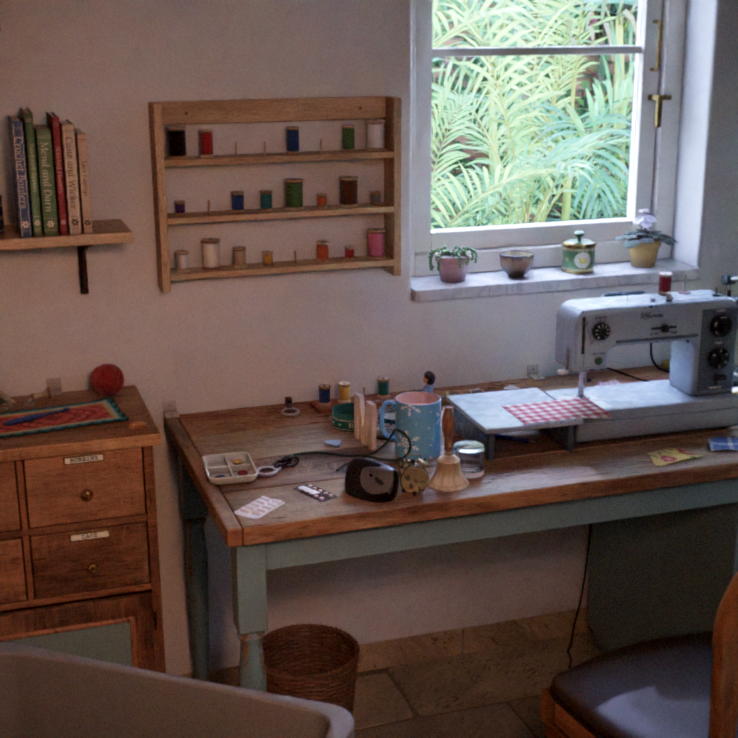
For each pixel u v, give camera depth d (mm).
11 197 2608
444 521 2369
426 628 3228
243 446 2612
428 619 3223
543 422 2521
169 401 2835
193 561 2851
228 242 2784
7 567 2440
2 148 2576
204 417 2805
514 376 3112
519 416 2557
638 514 2511
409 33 2790
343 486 2386
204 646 2924
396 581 3161
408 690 3095
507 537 3233
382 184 2864
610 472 2452
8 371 2703
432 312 2992
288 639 2864
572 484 2394
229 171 2742
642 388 2750
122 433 2453
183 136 2632
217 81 2681
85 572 2495
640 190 3258
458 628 3254
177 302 2783
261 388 2903
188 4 2619
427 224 3090
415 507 2295
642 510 2511
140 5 2588
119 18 2582
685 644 2370
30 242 2441
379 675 3166
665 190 3257
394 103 2744
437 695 3071
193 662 3037
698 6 3089
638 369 3170
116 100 2624
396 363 2997
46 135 2406
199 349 2829
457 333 3028
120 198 2681
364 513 2264
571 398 2674
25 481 2416
